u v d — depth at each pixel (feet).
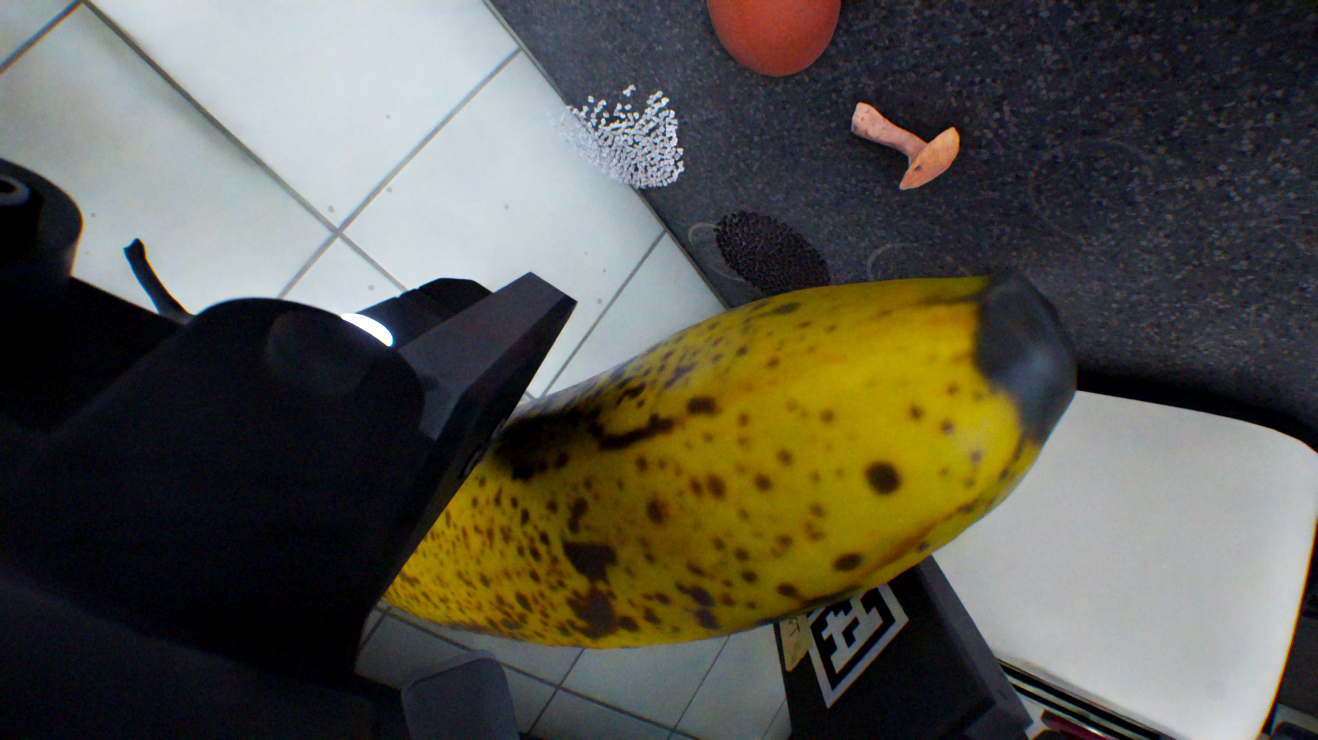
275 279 1.133
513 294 0.186
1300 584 0.761
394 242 1.276
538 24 1.288
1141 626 0.830
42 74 0.822
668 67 1.174
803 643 0.216
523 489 0.205
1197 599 0.799
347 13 1.139
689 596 0.172
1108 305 0.982
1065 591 0.938
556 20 1.243
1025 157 0.859
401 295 0.169
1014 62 0.747
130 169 0.941
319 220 1.172
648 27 1.110
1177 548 0.859
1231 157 0.641
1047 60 0.714
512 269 1.465
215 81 1.008
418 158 1.283
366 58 1.179
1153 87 0.646
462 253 1.379
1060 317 1.084
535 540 0.202
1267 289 0.739
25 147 0.825
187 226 1.018
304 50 1.100
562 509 0.191
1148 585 0.857
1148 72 0.636
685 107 1.250
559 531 0.193
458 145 1.336
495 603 0.229
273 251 1.124
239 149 1.056
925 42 0.807
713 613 0.173
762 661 2.375
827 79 0.972
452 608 0.254
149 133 0.952
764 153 1.227
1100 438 1.052
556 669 1.709
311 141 1.138
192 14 0.960
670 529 0.164
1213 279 0.795
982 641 0.166
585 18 1.187
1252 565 0.779
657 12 1.063
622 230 1.658
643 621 0.191
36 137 0.834
